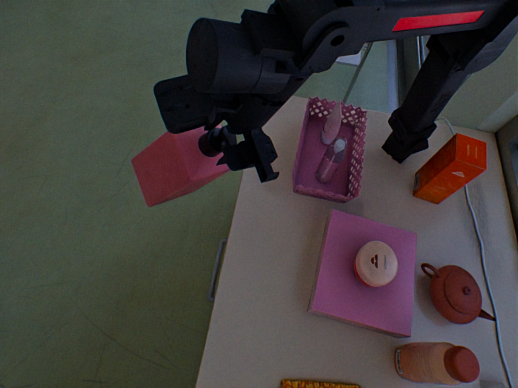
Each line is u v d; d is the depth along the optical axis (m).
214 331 0.580
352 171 0.769
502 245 0.754
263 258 0.647
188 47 0.336
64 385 0.987
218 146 0.494
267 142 0.440
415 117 0.640
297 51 0.333
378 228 0.665
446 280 0.640
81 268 1.105
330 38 0.311
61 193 1.197
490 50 0.463
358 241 0.645
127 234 1.173
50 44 1.464
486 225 0.769
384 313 0.595
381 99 1.663
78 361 1.008
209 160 0.509
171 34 1.607
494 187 0.821
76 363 1.006
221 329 0.583
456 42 0.476
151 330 1.062
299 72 0.357
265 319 0.602
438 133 0.867
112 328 1.049
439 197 0.743
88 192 1.214
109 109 1.374
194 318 1.096
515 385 0.632
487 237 0.756
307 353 0.590
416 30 0.381
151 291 1.109
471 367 0.457
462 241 0.740
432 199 0.757
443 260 0.712
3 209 1.150
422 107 0.608
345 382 0.581
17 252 1.101
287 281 0.636
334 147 0.647
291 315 0.612
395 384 0.594
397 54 1.823
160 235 1.190
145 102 1.417
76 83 1.401
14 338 1.016
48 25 1.506
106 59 1.479
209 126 0.497
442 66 0.516
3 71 1.371
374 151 0.805
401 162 0.797
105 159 1.278
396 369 0.597
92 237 1.151
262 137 0.437
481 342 0.652
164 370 1.025
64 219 1.162
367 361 0.601
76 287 1.081
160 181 0.525
